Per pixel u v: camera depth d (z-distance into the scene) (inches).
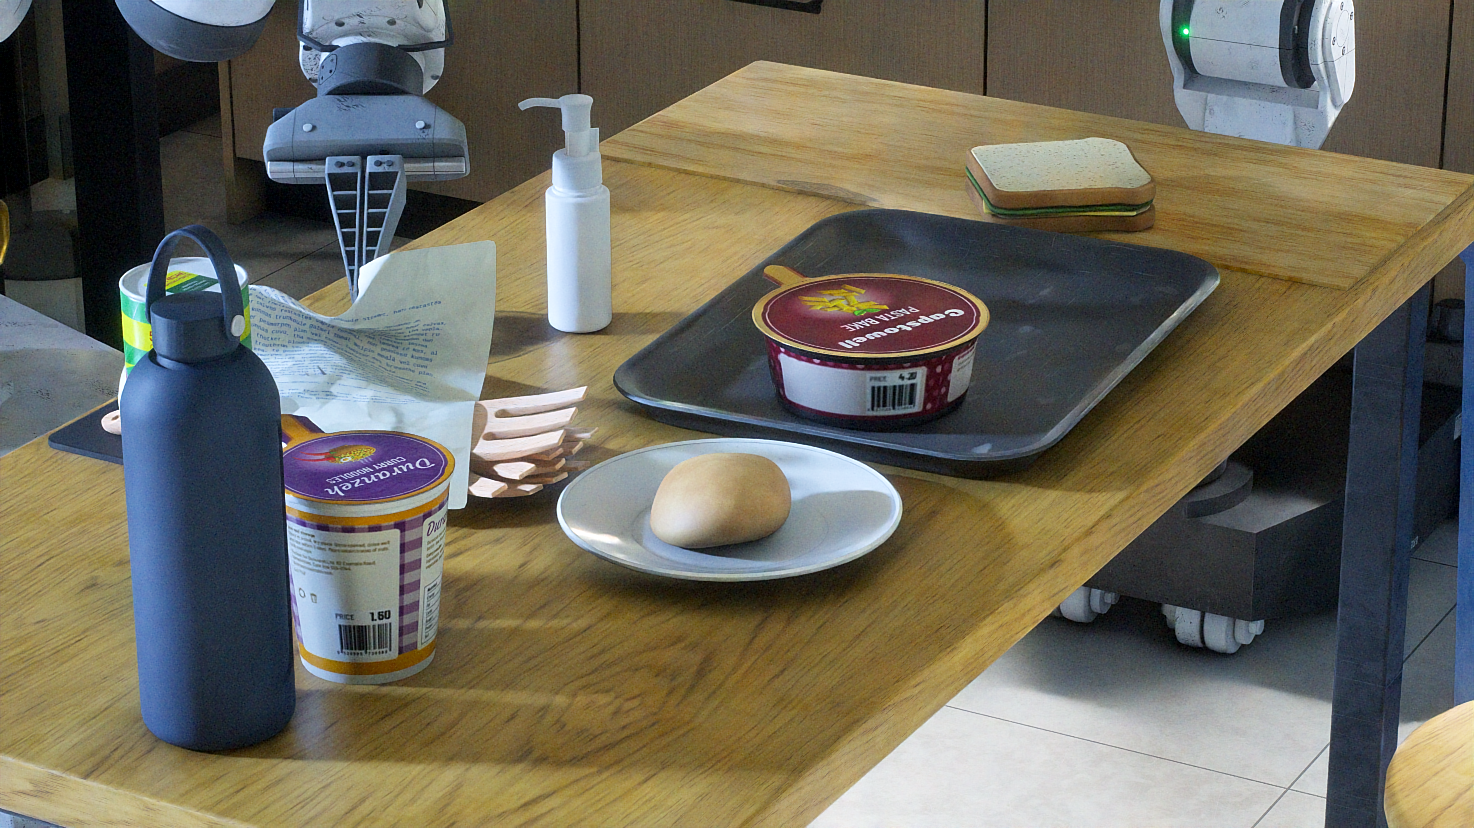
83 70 165.28
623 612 78.93
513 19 200.25
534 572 80.80
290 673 73.65
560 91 200.30
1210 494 159.75
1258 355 92.40
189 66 230.34
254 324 88.27
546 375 91.35
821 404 87.53
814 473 84.38
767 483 81.32
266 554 72.16
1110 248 97.30
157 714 73.07
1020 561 81.23
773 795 71.44
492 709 74.80
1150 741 155.03
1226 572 159.30
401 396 86.01
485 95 202.82
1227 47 162.39
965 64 187.60
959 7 186.70
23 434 104.40
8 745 73.43
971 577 80.48
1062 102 185.61
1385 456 105.41
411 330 88.30
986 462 84.43
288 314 88.45
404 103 89.37
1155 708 157.81
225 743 72.92
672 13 195.17
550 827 70.28
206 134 229.85
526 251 99.54
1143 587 161.48
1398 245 99.59
